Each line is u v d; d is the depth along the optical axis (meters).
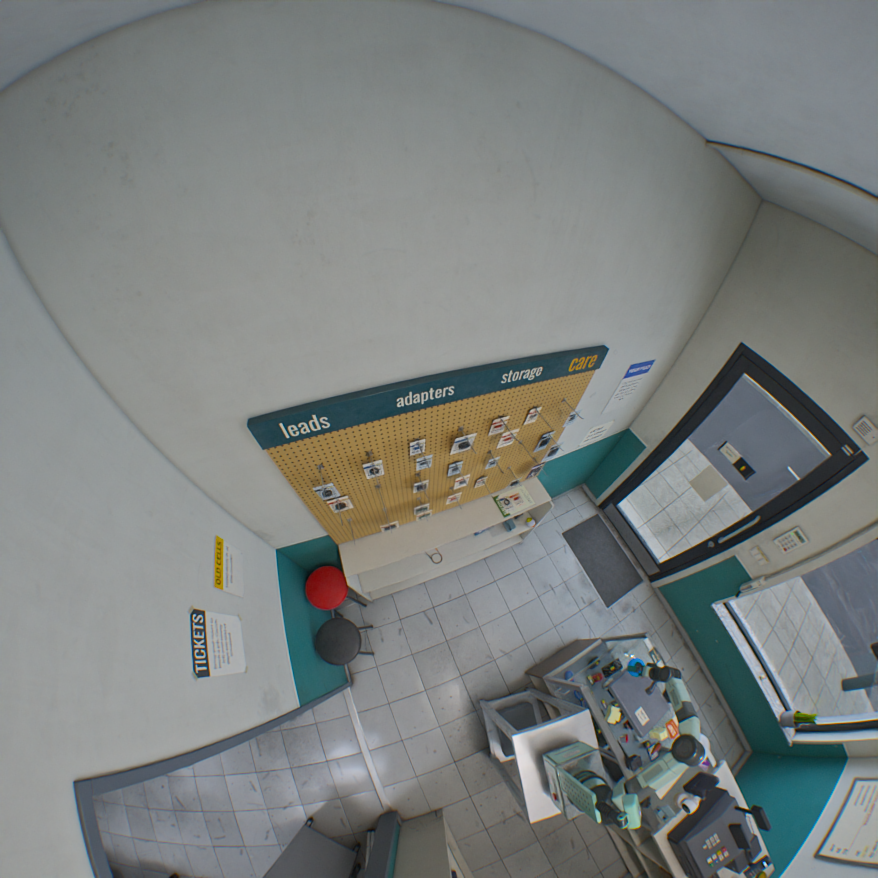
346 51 0.245
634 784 0.445
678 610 1.846
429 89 0.337
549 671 1.478
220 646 0.637
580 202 0.615
